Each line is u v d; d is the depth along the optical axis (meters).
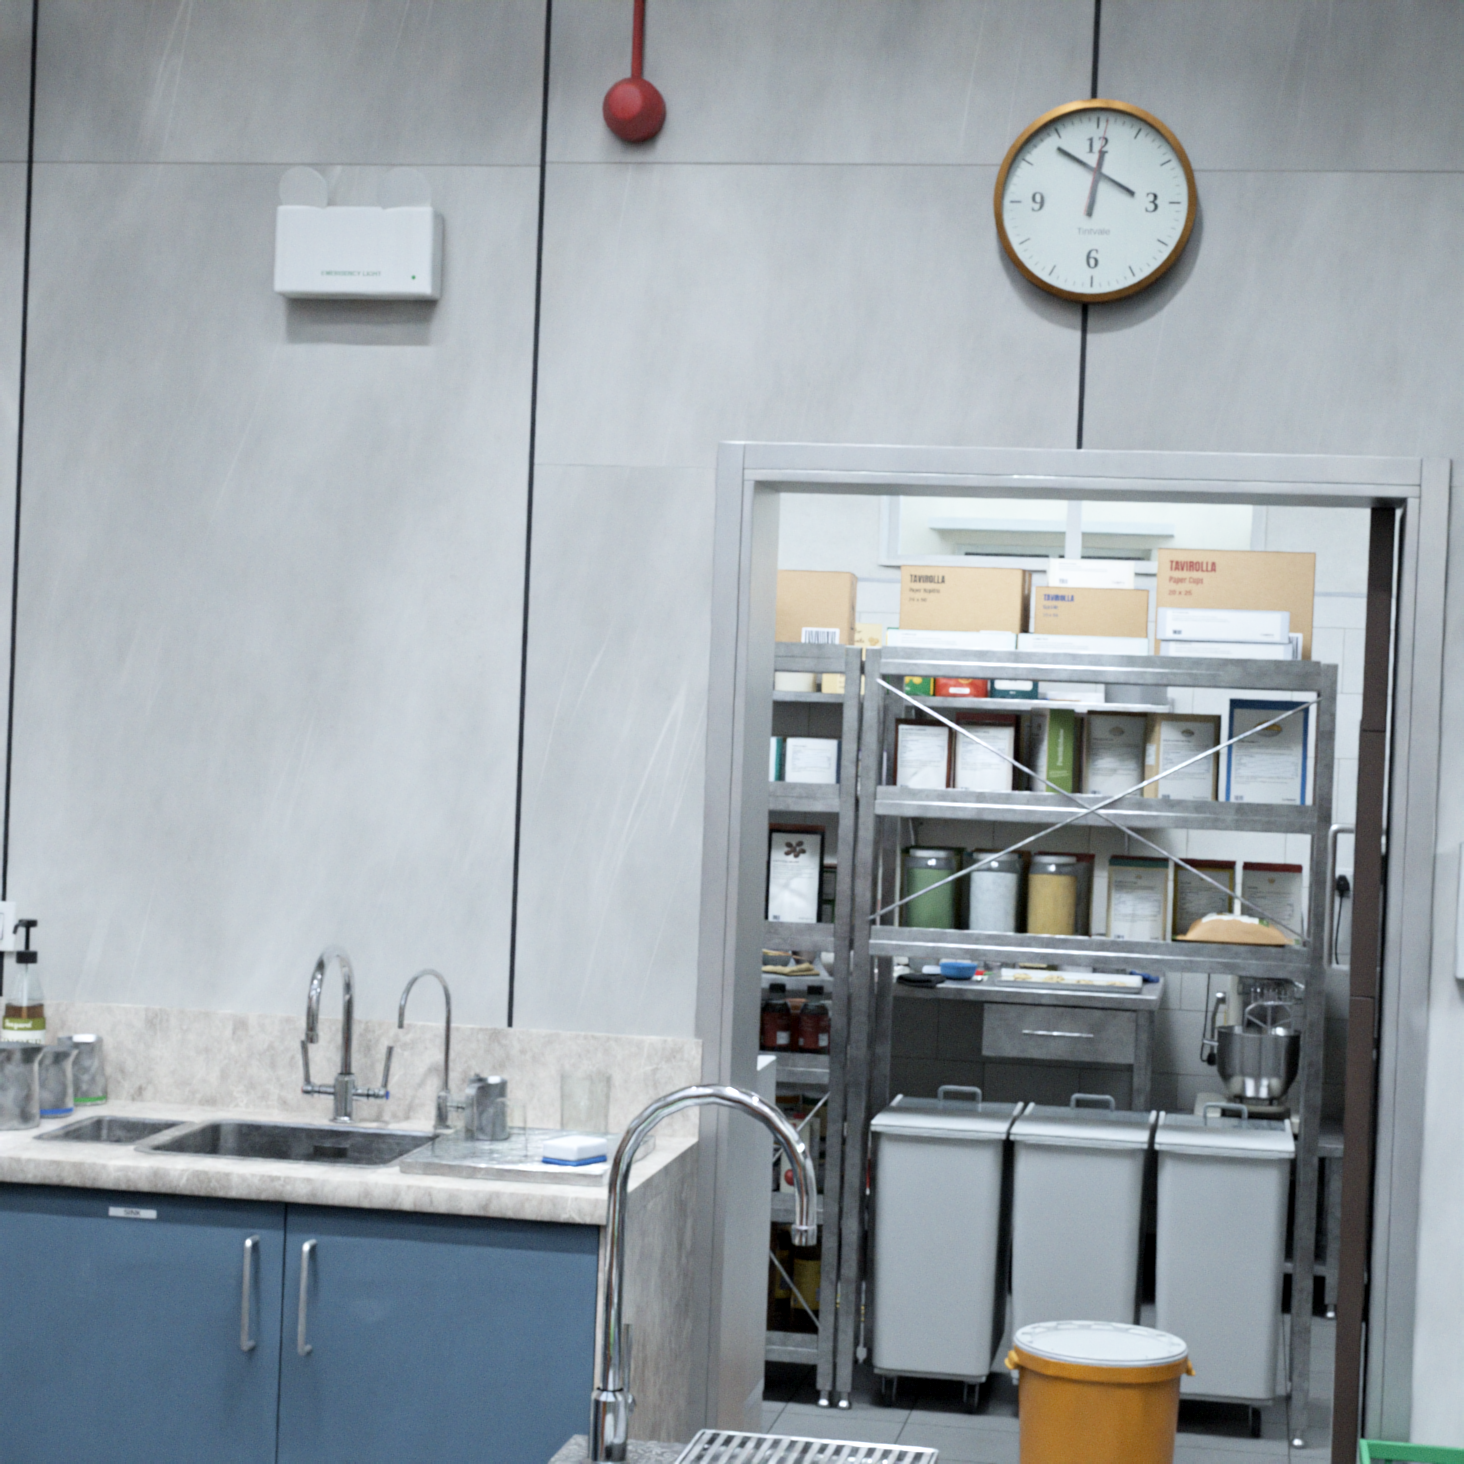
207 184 5.017
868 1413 6.950
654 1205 4.507
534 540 4.915
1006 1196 7.182
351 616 4.974
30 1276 4.429
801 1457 3.086
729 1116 4.850
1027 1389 6.104
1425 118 4.647
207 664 5.021
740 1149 4.971
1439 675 4.636
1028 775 7.102
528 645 4.918
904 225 4.799
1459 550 4.641
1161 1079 8.939
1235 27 4.700
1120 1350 6.162
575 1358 4.276
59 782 5.071
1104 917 8.968
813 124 4.825
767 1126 2.993
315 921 4.989
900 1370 6.986
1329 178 4.675
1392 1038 4.652
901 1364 6.976
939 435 4.790
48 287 5.070
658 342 4.875
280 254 4.920
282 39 4.991
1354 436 4.670
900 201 4.800
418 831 4.955
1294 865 7.100
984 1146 6.927
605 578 4.893
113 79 5.046
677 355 4.869
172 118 5.027
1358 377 4.668
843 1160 7.399
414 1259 4.319
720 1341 4.854
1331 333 4.675
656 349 4.875
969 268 4.780
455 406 4.939
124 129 5.043
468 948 4.940
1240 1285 6.826
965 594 7.086
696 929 4.868
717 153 4.855
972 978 8.620
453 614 4.942
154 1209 4.393
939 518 18.882
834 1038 6.969
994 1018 8.371
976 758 6.989
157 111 5.032
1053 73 4.753
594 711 4.898
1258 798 6.895
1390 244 4.658
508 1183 4.346
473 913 4.938
